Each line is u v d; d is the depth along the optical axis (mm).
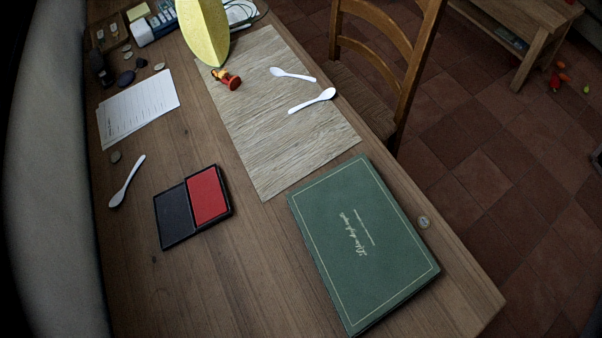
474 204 1360
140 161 607
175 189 571
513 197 1369
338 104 677
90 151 634
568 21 1391
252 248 509
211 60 743
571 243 1231
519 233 1275
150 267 494
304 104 668
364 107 1060
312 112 664
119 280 482
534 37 1481
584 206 1321
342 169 559
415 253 472
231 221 536
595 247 1208
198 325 446
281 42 801
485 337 1067
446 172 1456
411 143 1555
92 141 649
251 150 615
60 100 604
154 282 481
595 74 1831
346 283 452
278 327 443
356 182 543
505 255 1227
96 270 495
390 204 518
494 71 1834
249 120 658
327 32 2082
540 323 1071
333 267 465
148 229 532
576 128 1578
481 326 429
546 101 1692
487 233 1284
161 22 837
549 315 1083
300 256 499
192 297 468
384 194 529
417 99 1717
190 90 719
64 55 710
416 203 542
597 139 1532
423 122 1627
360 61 1907
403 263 465
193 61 778
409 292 441
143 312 455
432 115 1651
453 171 1457
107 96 727
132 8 957
